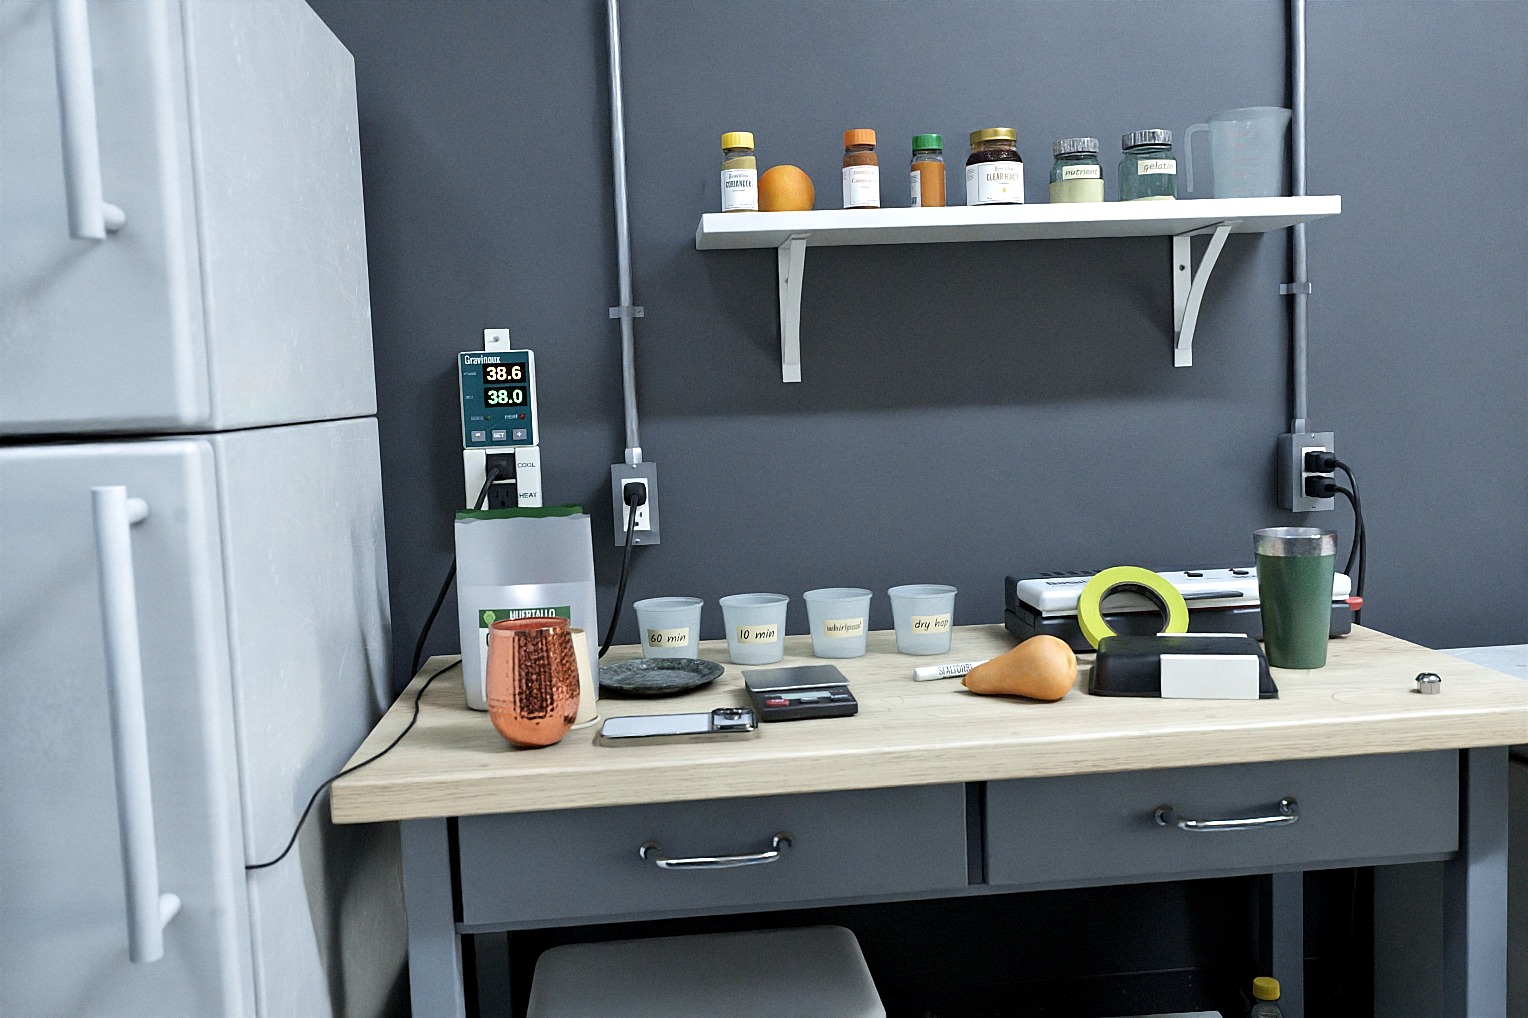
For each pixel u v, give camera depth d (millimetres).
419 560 1774
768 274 1785
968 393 1823
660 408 1787
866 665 1605
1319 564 1471
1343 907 1937
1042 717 1331
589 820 1280
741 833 1295
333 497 1423
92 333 978
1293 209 1638
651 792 1226
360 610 1528
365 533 1575
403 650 1782
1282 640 1495
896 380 1813
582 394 1776
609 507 1792
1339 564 1893
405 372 1752
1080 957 1906
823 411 1807
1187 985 1920
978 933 1889
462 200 1741
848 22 1768
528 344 1764
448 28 1722
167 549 996
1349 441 1879
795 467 1810
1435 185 1860
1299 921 1820
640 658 1700
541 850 1278
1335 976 1940
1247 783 1338
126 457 988
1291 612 1484
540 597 1441
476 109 1733
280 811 1168
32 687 995
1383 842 1357
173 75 983
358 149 1642
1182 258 1831
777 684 1416
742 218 1577
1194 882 1912
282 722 1188
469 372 1717
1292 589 1479
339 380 1478
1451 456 1895
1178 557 1870
